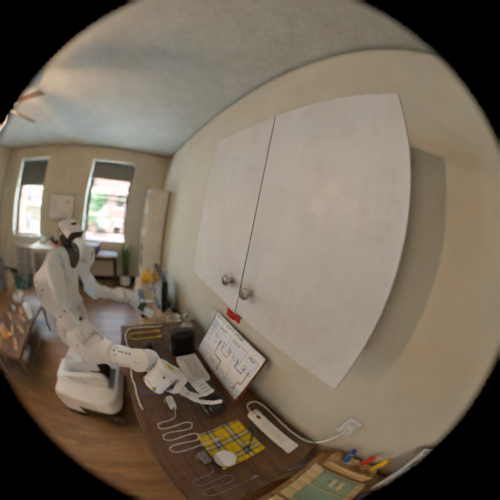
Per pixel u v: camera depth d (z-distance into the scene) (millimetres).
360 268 243
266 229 422
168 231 2151
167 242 2158
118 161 2247
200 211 1306
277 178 399
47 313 1043
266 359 641
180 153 2166
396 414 192
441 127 151
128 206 2606
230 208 556
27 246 1180
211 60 564
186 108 1162
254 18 220
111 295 953
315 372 279
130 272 2905
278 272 385
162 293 1459
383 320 345
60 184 1578
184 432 376
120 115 1110
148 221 2164
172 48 405
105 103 802
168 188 2472
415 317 269
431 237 254
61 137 1083
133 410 722
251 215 470
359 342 224
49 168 1288
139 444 427
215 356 822
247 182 492
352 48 257
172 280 1880
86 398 412
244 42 408
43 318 921
